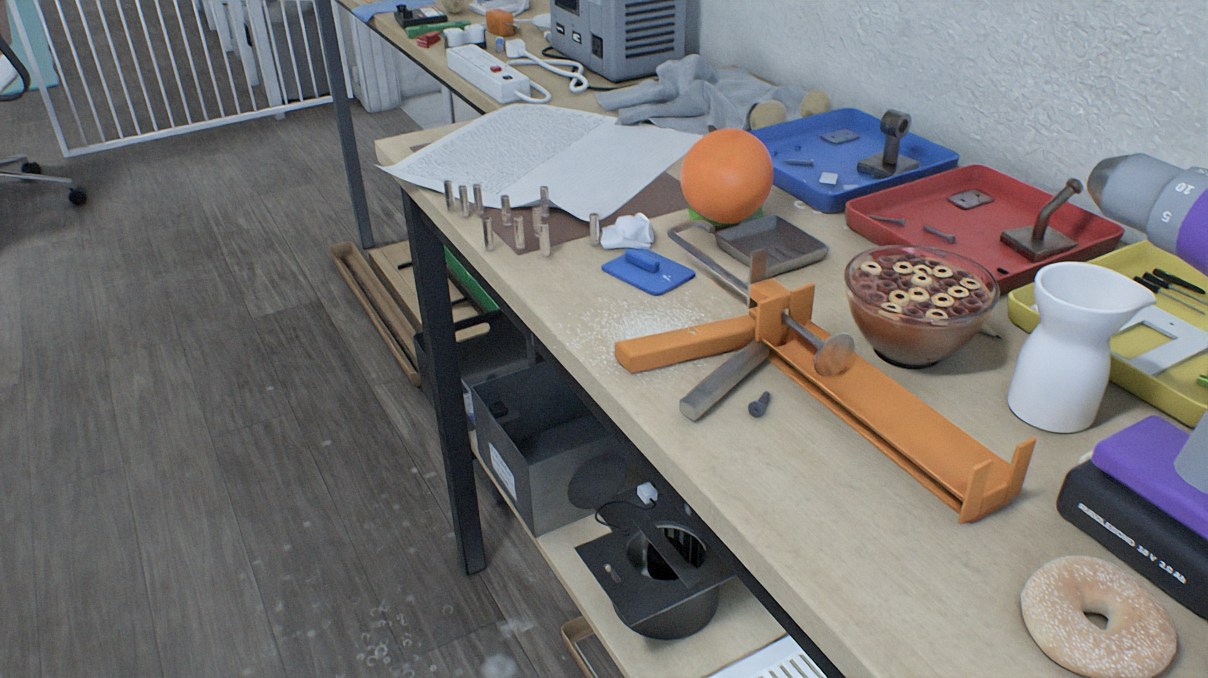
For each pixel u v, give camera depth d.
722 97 1.274
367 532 1.779
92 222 2.924
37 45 4.565
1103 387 0.702
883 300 0.763
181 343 2.338
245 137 3.489
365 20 1.865
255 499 1.862
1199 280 0.884
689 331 0.811
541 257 0.975
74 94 3.960
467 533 1.627
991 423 0.733
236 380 2.200
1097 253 0.930
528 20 1.789
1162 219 0.529
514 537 1.759
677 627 1.183
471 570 1.678
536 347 1.005
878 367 0.799
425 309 1.364
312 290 2.538
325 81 3.761
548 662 1.525
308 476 1.915
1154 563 0.586
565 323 0.869
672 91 1.319
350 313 2.435
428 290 1.346
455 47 1.561
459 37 1.625
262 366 2.245
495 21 1.701
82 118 3.712
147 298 2.526
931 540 0.633
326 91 3.781
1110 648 0.528
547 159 1.184
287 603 1.640
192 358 2.281
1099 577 0.569
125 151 3.408
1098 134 0.965
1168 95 0.888
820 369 0.755
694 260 0.962
